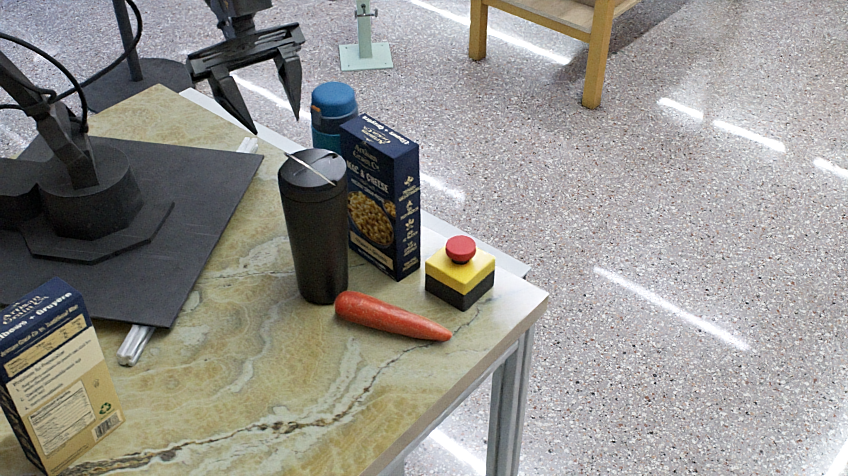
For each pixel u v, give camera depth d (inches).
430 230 51.80
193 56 43.10
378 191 45.36
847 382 89.91
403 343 45.15
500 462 56.15
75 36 144.21
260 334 45.62
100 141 56.78
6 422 41.43
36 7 151.90
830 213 110.16
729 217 109.58
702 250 104.99
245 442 40.58
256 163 54.99
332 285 46.25
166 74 133.56
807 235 107.02
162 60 137.30
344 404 42.22
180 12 150.51
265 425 41.30
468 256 45.74
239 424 41.34
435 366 44.00
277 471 39.42
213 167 54.68
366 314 45.00
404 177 44.35
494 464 57.06
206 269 49.29
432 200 112.12
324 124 46.52
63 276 47.35
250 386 43.05
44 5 152.46
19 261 48.24
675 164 117.87
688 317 96.75
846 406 87.62
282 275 48.93
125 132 59.39
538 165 117.70
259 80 133.92
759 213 110.16
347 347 44.94
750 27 146.48
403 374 43.61
